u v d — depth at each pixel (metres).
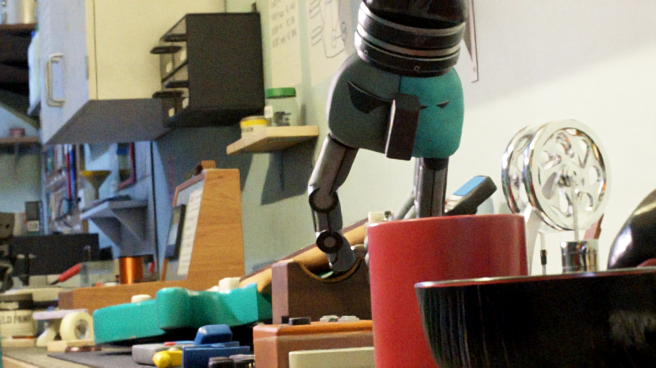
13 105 7.222
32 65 5.517
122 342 1.899
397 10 0.852
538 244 1.926
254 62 3.177
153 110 3.653
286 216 3.056
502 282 0.636
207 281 2.723
